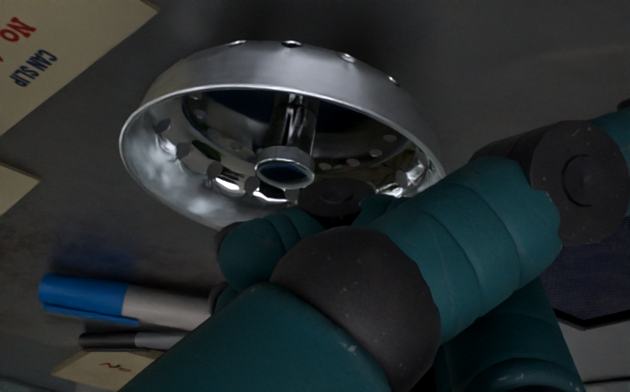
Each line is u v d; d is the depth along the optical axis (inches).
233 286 5.34
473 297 3.72
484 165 4.04
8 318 18.19
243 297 3.55
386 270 3.49
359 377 3.26
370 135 7.90
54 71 8.44
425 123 6.83
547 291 10.96
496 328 4.11
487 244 3.75
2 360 22.49
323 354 3.23
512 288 3.91
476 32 7.01
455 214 3.79
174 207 8.35
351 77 6.36
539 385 3.79
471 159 4.55
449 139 8.66
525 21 6.79
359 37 7.30
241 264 5.19
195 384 3.13
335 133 7.96
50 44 8.00
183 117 8.04
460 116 8.23
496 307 4.24
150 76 8.36
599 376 15.82
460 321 3.75
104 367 20.26
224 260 5.27
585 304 11.19
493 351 3.98
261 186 8.89
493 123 8.26
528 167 3.94
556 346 4.03
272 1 7.01
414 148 7.88
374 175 8.50
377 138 7.94
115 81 8.54
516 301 4.28
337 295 3.42
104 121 9.36
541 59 7.22
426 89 7.88
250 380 3.11
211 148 8.51
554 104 7.81
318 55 6.40
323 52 6.46
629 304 10.96
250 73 6.23
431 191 3.98
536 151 3.95
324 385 3.16
